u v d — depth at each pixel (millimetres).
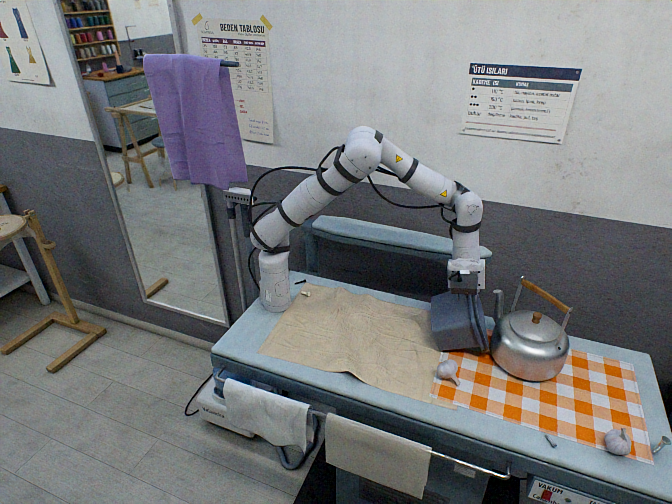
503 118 1332
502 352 1188
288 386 1243
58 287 2565
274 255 1363
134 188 2107
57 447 2026
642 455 1004
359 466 1194
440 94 1372
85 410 2201
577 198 1369
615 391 1162
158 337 2654
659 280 1396
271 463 1952
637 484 948
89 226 2415
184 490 1850
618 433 1002
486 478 1249
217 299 2282
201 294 2313
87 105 1946
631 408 1115
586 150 1293
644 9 1089
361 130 1053
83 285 2744
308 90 1533
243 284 1927
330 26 1398
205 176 1522
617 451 987
